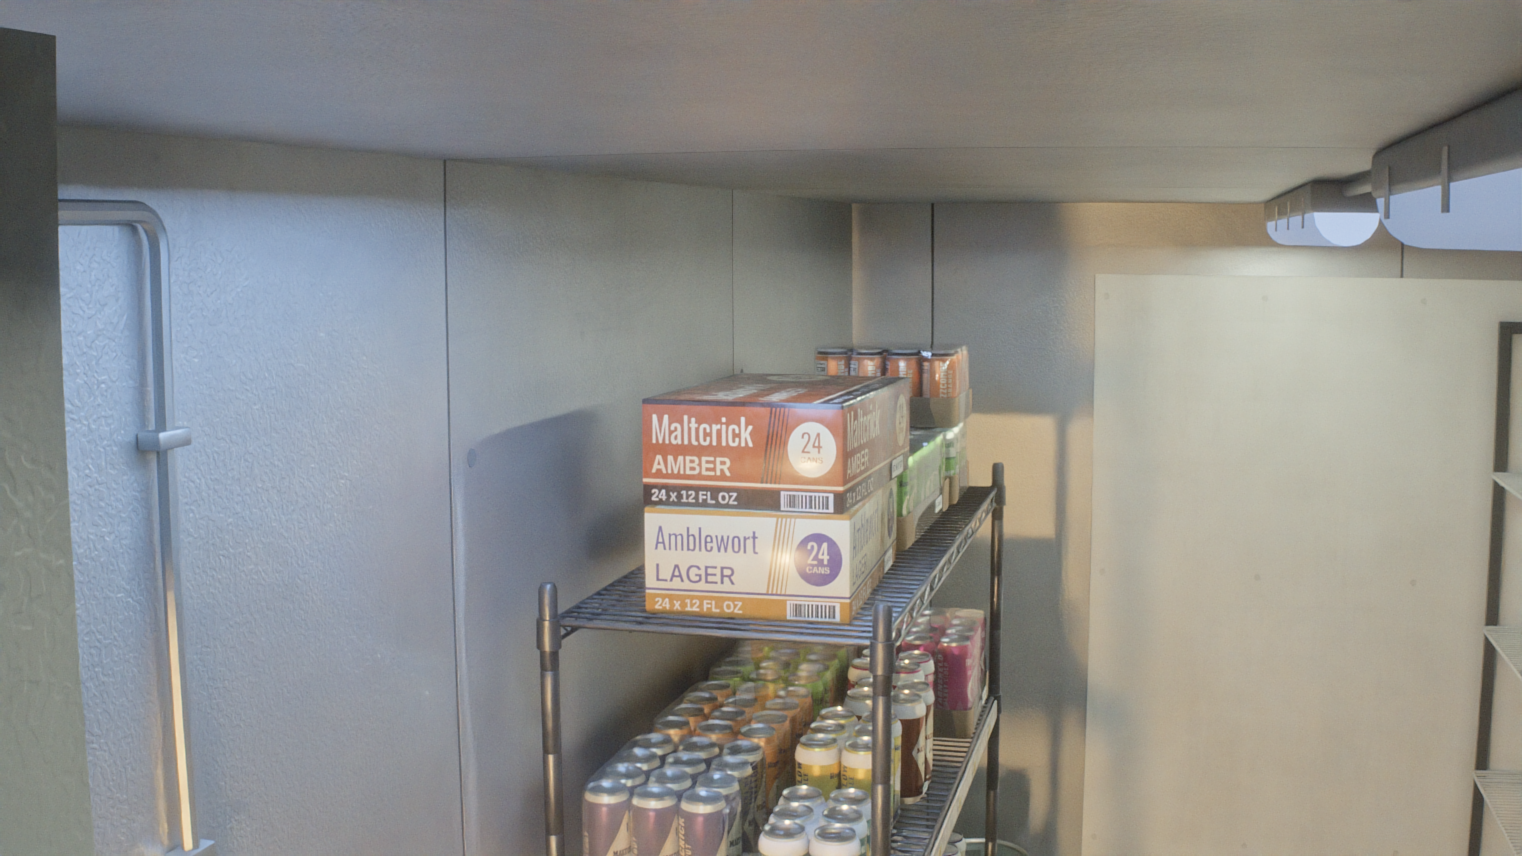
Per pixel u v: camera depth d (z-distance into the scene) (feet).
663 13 2.107
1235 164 6.047
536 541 6.589
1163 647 12.430
